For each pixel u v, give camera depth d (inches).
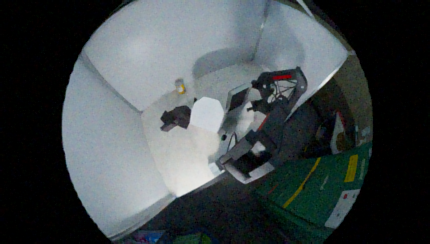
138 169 14.74
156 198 14.06
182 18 11.11
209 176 22.58
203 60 27.00
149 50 14.00
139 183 12.49
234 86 31.95
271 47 25.48
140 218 6.55
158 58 17.59
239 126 27.08
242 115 24.63
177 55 20.36
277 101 10.68
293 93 16.46
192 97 30.05
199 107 18.72
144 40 10.86
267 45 26.25
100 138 7.36
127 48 9.27
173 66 22.76
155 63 18.23
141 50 12.49
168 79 25.61
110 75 10.36
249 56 35.58
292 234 12.55
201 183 21.89
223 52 27.75
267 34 22.16
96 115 7.17
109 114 11.45
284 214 17.61
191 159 23.88
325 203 7.11
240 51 30.60
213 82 32.34
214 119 18.69
